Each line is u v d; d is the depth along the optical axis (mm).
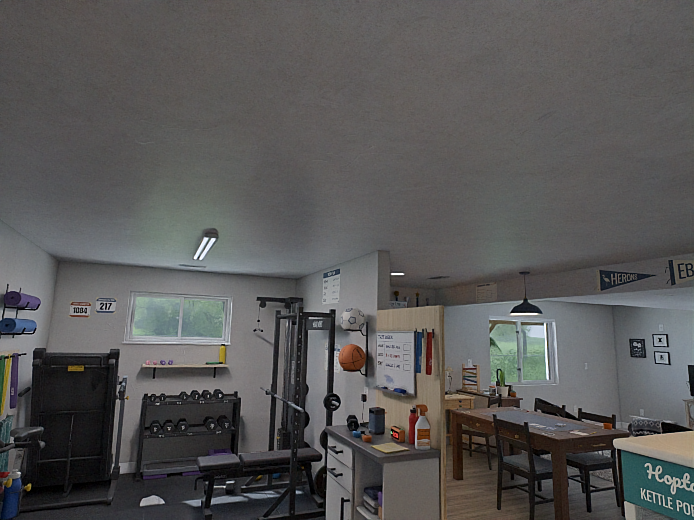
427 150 1732
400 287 6602
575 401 7707
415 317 3067
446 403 6013
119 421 4490
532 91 1300
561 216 2611
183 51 1156
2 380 3209
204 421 5111
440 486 2643
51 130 1643
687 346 7196
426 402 2855
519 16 999
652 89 1273
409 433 2833
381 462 2505
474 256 3976
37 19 1050
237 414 5078
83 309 4901
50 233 3469
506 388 5895
